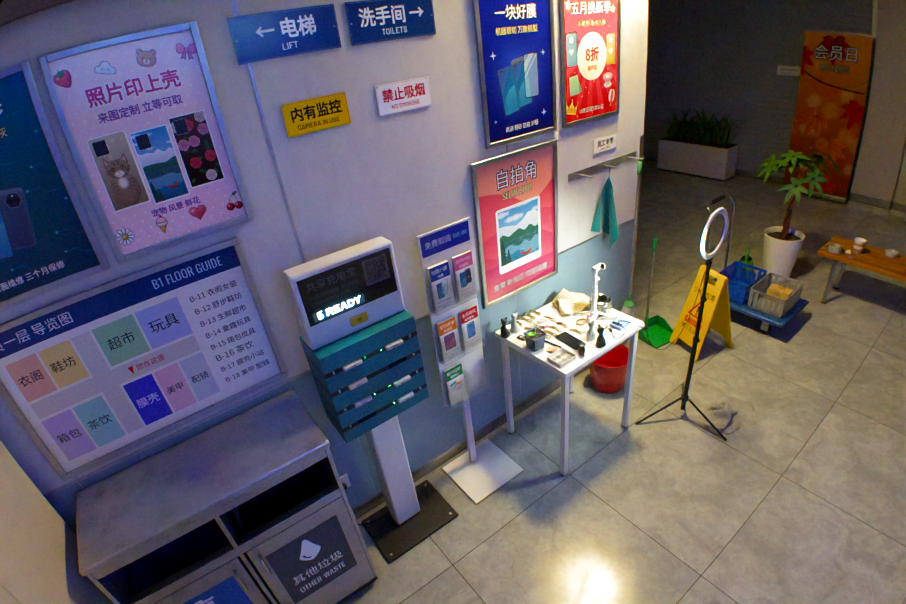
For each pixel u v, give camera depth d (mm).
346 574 1980
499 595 2022
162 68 1276
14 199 1161
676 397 2941
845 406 2652
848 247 3458
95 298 1386
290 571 1777
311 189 1693
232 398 1779
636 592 1948
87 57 1150
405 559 2226
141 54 1229
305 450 1619
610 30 2264
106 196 1309
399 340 1823
